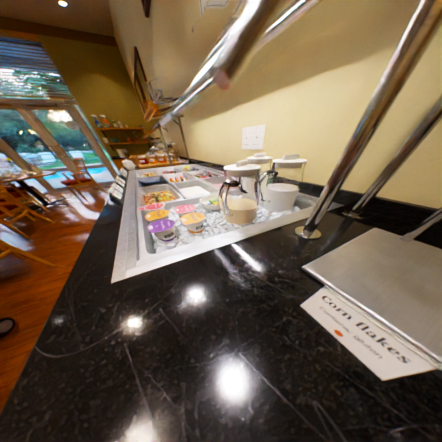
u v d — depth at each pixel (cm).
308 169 49.4
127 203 51.7
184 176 108.3
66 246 154.8
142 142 333.8
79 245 155.3
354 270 20.5
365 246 24.7
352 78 32.3
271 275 21.7
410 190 31.7
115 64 259.3
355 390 11.6
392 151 31.6
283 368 12.9
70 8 188.6
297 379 12.3
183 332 15.7
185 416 10.9
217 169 106.2
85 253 28.3
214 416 10.8
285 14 24.8
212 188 69.0
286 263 23.7
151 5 95.1
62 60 234.7
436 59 23.6
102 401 11.7
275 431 10.1
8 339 80.1
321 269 20.9
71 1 179.7
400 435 9.8
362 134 16.8
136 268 24.0
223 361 13.5
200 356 13.9
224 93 69.7
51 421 10.9
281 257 24.9
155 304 18.6
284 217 37.2
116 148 334.7
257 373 12.7
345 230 31.1
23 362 71.1
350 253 23.4
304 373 12.5
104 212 45.8
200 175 97.7
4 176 216.2
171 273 22.9
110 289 20.9
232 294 19.3
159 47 110.6
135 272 23.3
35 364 13.9
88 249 29.4
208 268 23.5
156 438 10.1
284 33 39.6
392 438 9.7
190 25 70.7
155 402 11.5
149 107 124.3
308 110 42.2
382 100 14.6
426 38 11.6
